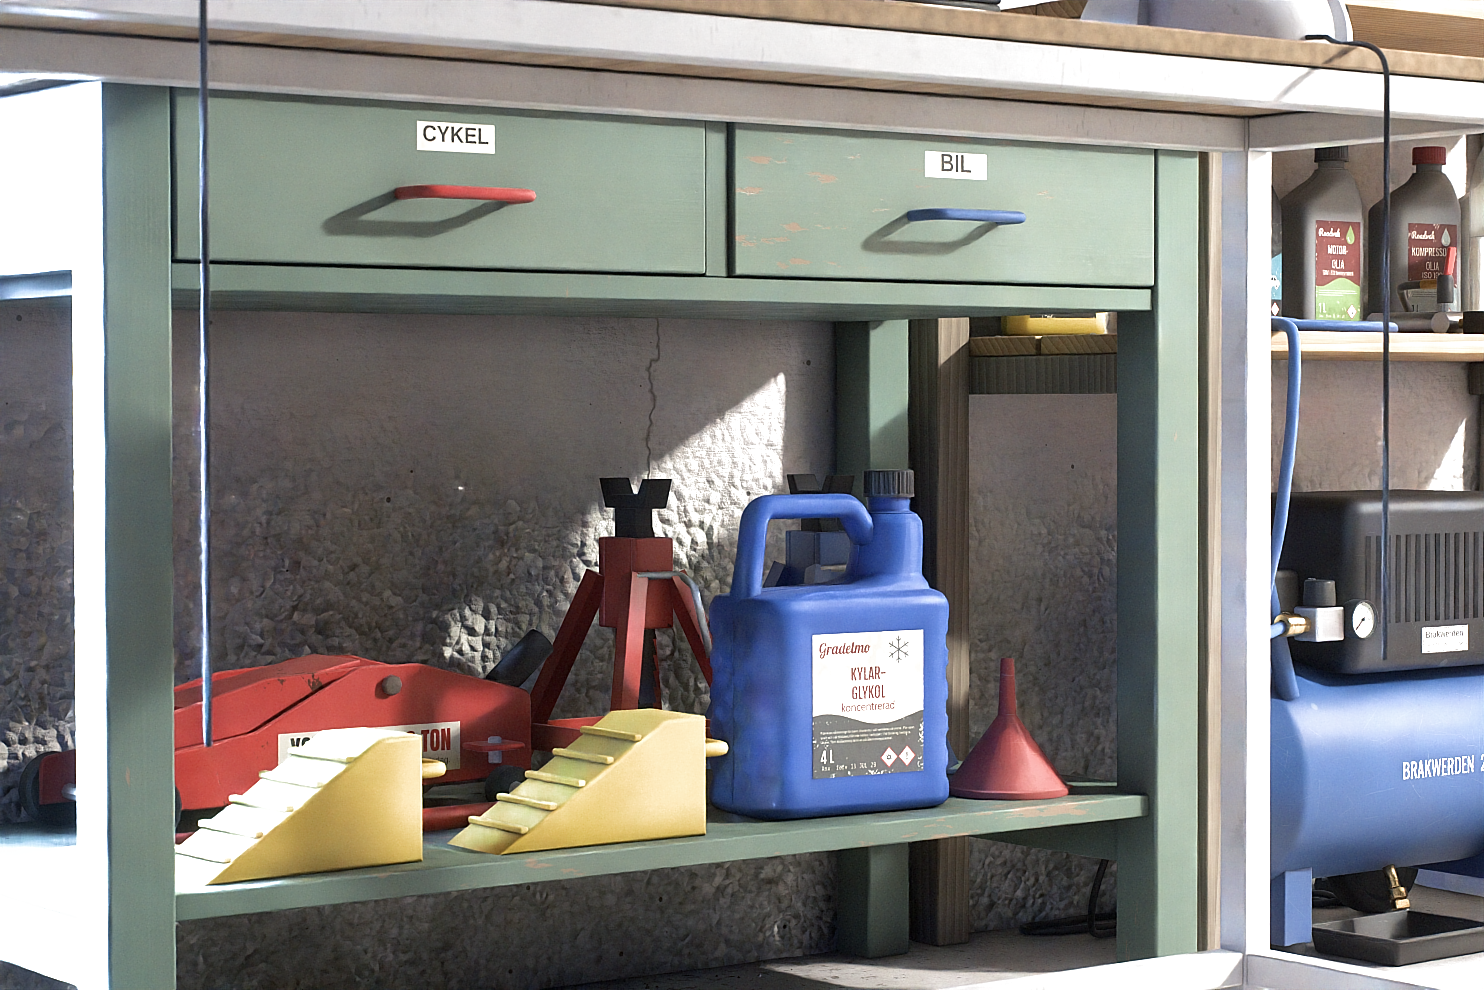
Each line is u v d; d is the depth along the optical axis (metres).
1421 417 3.838
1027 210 2.810
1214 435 3.010
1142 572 2.928
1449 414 3.869
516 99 2.108
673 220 2.581
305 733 2.707
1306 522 3.264
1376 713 3.239
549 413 3.091
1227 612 2.539
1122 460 2.947
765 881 3.261
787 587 2.822
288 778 2.474
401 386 2.991
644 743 2.616
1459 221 3.671
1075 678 3.509
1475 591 3.327
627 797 2.608
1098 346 3.195
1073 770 3.515
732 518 3.226
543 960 3.104
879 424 3.255
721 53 1.848
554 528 3.102
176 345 2.853
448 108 2.452
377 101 2.415
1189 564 2.938
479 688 2.811
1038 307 2.827
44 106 2.370
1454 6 3.206
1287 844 3.169
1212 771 3.018
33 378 2.769
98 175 2.286
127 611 2.300
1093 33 2.020
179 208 2.318
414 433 3.003
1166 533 2.920
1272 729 3.164
